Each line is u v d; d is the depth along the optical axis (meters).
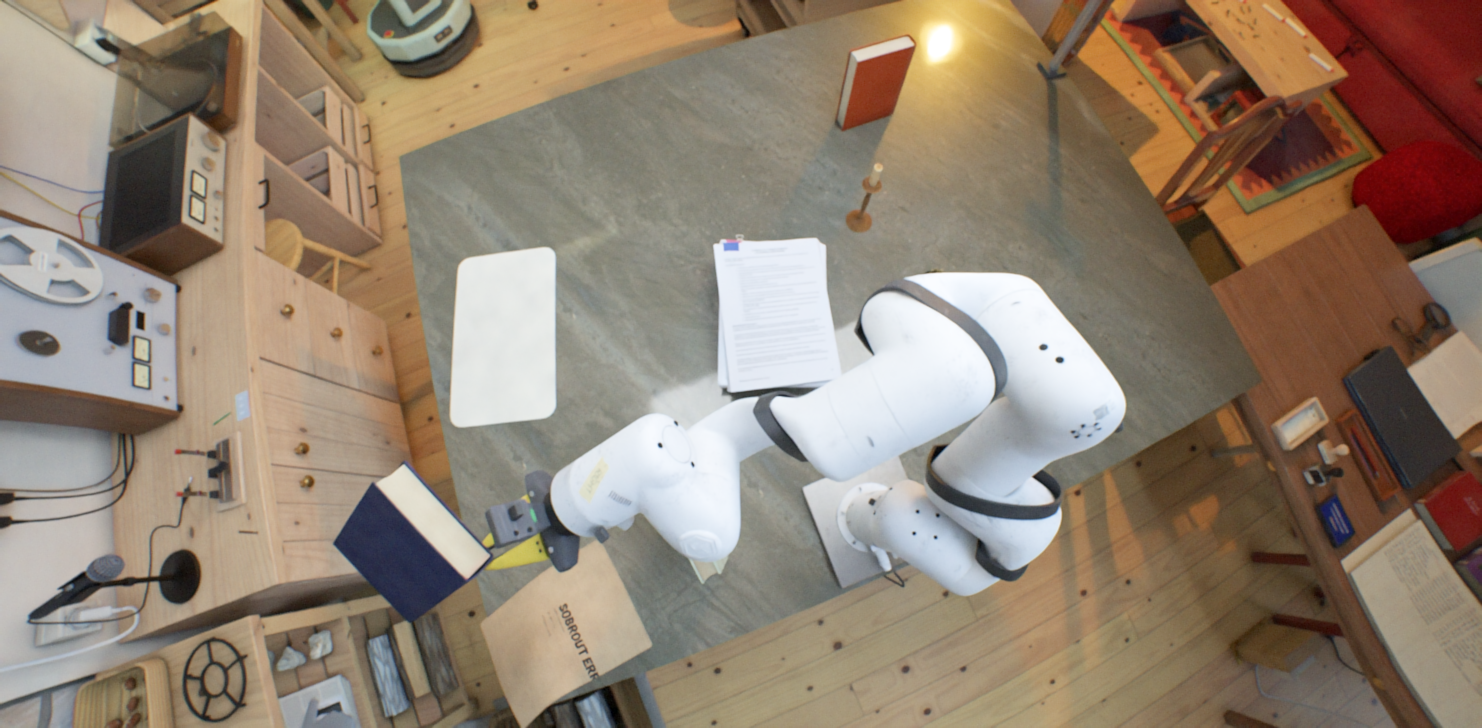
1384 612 0.914
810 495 0.914
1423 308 1.141
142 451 1.028
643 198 1.108
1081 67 2.312
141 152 1.130
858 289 1.046
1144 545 1.684
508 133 1.164
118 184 1.100
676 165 1.133
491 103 2.240
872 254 1.069
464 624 1.620
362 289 1.975
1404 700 0.875
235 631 0.884
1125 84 2.288
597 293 1.045
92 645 0.863
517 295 1.042
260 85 1.526
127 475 0.993
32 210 1.021
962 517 0.547
